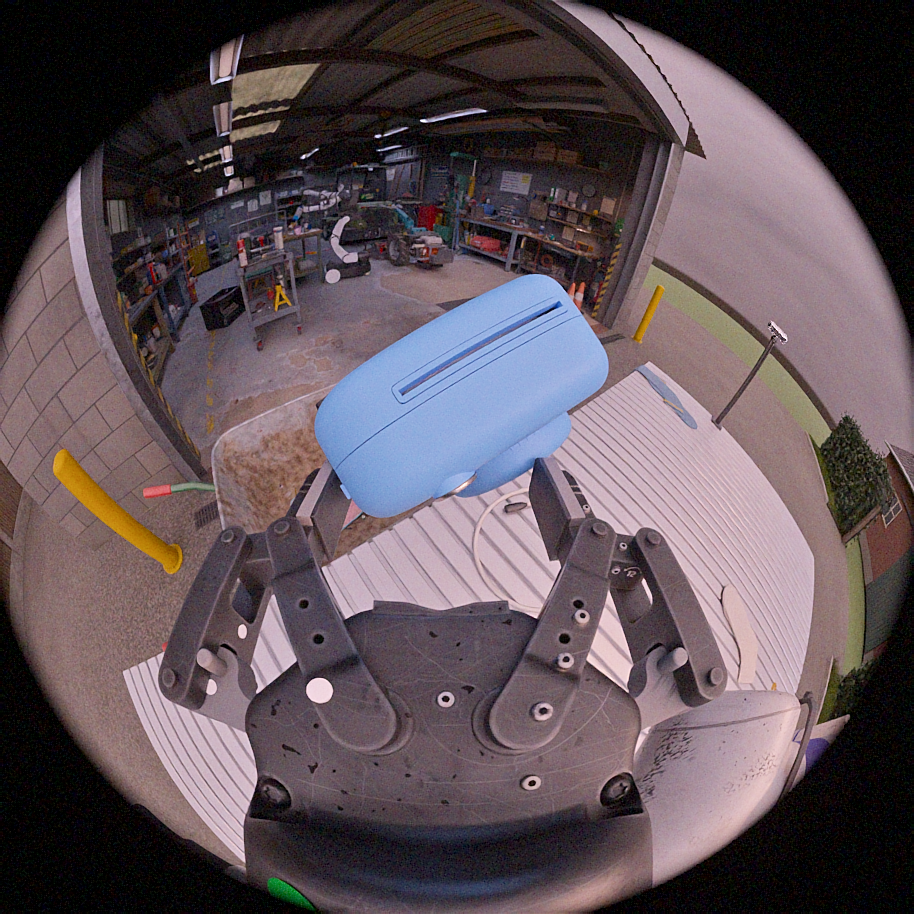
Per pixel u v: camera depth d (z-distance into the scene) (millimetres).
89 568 609
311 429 954
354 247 4777
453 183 3849
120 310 474
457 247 4522
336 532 97
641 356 2863
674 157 1215
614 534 74
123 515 593
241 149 1999
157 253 1879
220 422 1529
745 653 279
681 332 4327
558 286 76
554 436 117
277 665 282
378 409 75
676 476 590
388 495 80
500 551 444
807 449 3036
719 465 647
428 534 445
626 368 2557
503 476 117
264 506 853
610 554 68
